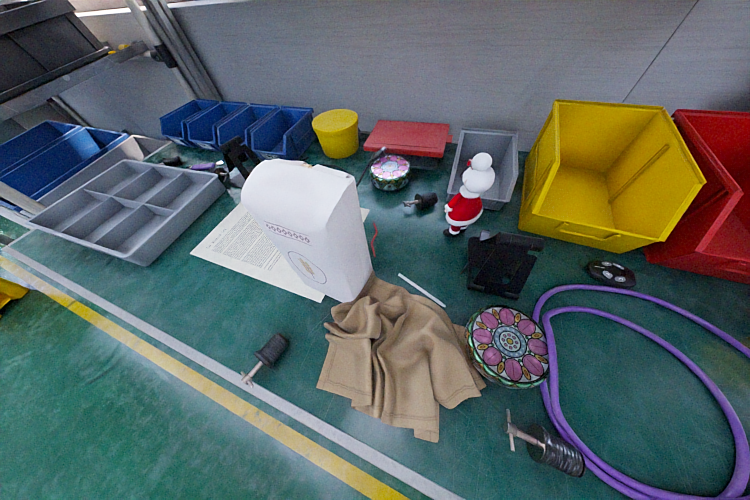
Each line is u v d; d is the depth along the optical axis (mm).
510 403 254
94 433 931
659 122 348
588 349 278
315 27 540
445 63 501
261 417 908
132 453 879
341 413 264
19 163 980
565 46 417
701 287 308
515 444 234
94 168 896
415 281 355
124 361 1094
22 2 622
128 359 1098
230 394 967
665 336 278
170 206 522
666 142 323
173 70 767
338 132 515
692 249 278
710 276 316
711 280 312
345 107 670
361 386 266
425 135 505
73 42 602
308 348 310
